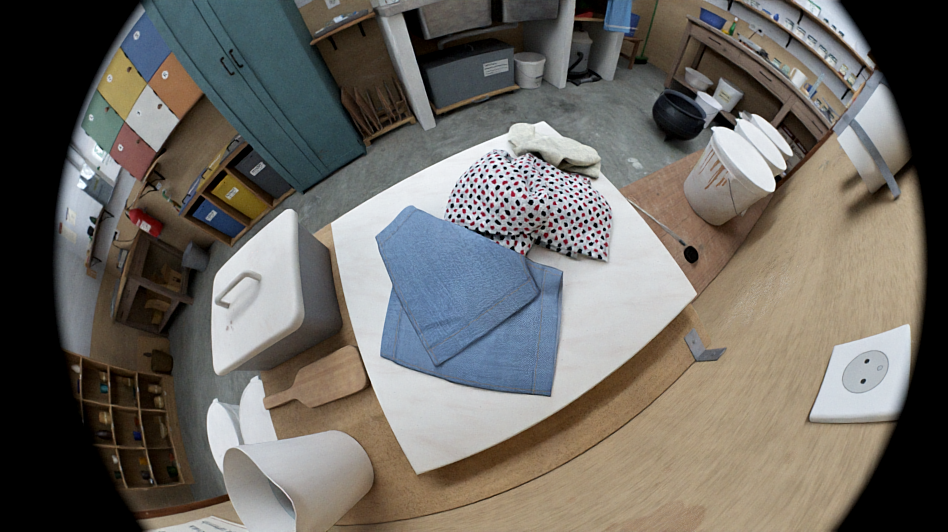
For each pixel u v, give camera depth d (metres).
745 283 0.336
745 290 0.312
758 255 0.376
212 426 0.310
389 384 0.263
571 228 0.306
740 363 0.173
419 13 0.770
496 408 0.245
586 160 0.345
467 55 1.165
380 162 1.374
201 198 0.970
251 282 0.250
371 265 0.330
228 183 0.960
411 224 0.327
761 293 0.246
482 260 0.284
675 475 0.112
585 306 0.282
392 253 0.327
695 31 0.925
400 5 0.649
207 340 0.983
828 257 0.108
